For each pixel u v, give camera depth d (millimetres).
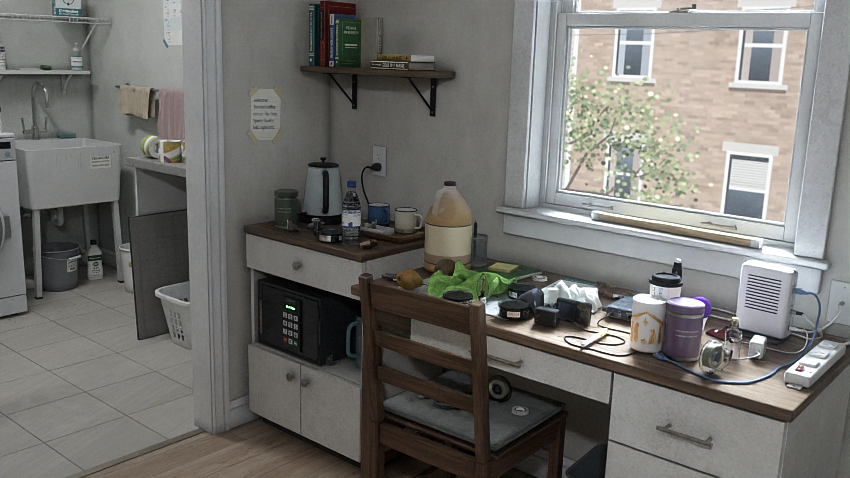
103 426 3158
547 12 2667
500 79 2755
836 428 2080
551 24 2684
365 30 2953
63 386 3514
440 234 2601
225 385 3114
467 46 2823
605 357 1942
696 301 1952
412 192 3085
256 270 3087
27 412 3252
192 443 3048
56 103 5156
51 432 3091
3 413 3234
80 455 2926
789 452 1750
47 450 2952
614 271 2581
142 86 4908
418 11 2940
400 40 3015
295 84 3154
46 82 5087
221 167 2937
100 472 2814
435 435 2211
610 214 2568
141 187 4029
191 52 2852
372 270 2701
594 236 2593
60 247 5022
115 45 5040
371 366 2235
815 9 2211
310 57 3070
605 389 1956
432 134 2981
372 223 2944
